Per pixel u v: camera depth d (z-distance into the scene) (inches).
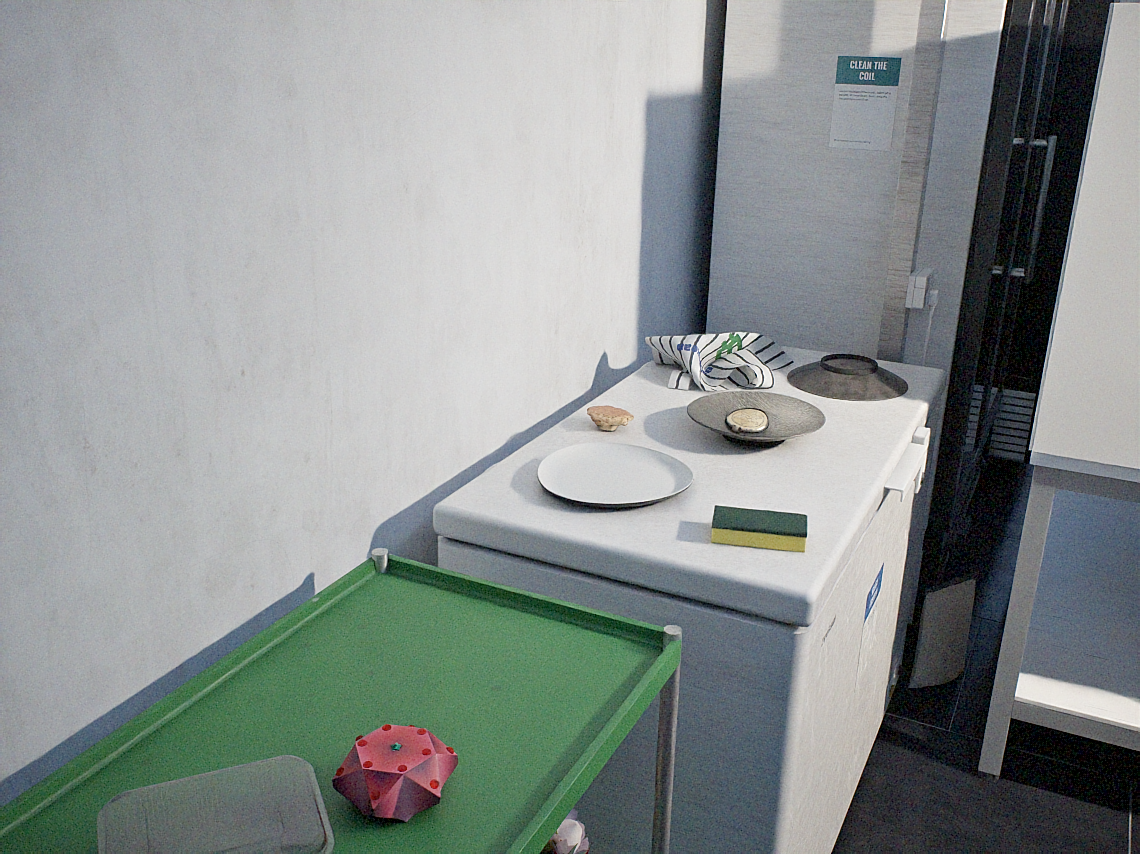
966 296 102.89
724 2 110.07
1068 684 94.62
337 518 66.09
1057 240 147.88
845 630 71.45
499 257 78.20
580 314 92.29
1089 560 116.79
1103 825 91.43
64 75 43.94
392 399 69.14
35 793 43.93
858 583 72.93
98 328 47.66
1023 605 90.01
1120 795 95.06
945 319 104.13
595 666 54.63
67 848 42.10
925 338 105.54
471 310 75.99
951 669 110.07
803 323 110.56
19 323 44.10
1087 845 89.15
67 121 44.44
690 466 75.32
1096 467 83.61
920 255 103.28
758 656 61.26
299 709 50.80
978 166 98.53
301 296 59.46
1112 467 83.10
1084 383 81.83
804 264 108.58
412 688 52.55
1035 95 113.71
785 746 62.59
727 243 111.48
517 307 81.98
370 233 64.02
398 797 43.28
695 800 66.59
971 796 94.57
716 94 112.72
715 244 112.10
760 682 61.76
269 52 54.02
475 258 75.23
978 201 99.76
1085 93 140.86
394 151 64.71
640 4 92.12
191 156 50.68
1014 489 157.67
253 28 52.77
